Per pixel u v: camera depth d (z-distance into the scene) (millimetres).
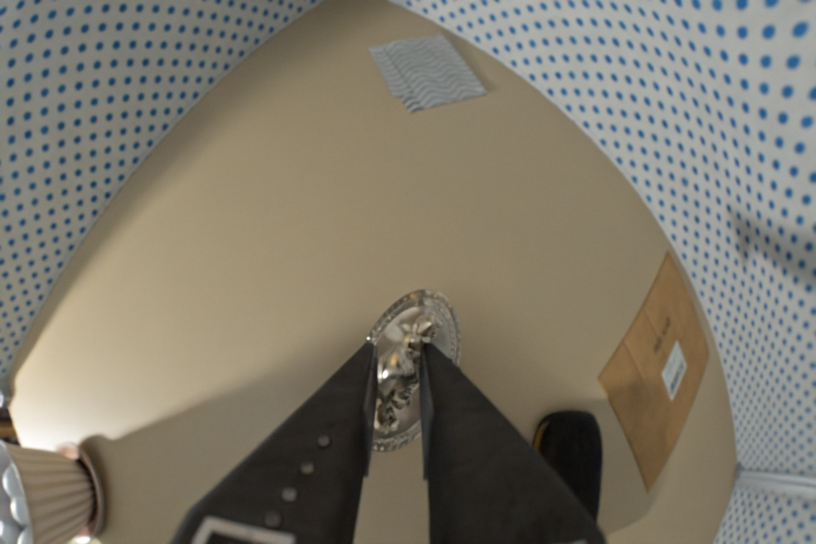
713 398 235
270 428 407
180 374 445
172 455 432
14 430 837
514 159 380
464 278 379
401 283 395
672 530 237
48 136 349
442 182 400
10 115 273
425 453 86
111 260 505
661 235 305
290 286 426
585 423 281
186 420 434
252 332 429
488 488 52
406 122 422
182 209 483
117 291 492
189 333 450
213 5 381
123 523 438
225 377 429
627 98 228
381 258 405
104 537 443
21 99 271
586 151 353
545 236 359
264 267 437
